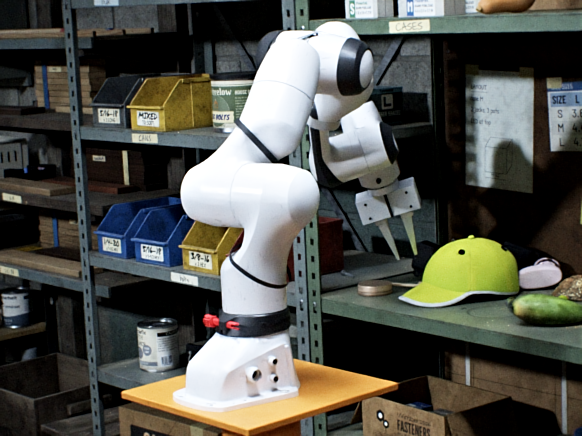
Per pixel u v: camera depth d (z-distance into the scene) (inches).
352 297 120.09
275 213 89.76
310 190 89.98
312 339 121.92
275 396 91.60
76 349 184.61
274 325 92.44
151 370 147.55
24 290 189.07
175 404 91.95
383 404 119.97
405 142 136.07
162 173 167.03
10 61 183.33
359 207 118.30
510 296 117.59
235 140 92.99
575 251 121.13
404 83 134.76
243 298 92.04
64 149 180.54
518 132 123.99
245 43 151.90
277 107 93.04
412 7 110.93
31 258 169.33
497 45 124.41
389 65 135.94
